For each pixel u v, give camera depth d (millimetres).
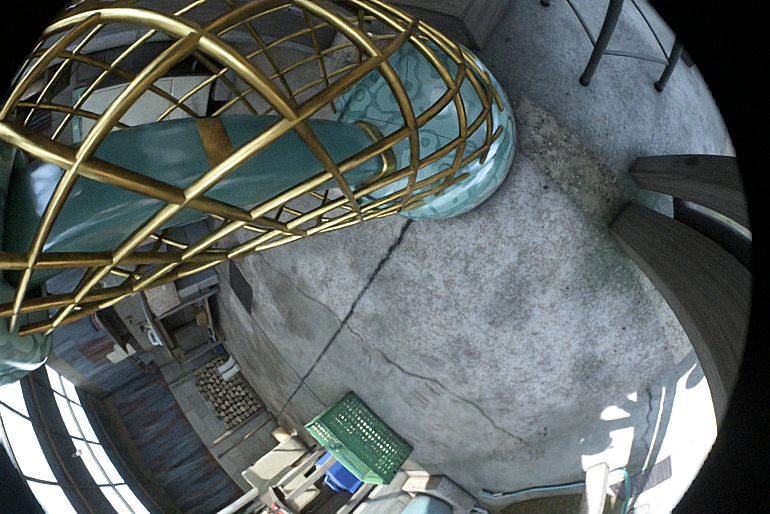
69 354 1249
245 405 2976
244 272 1583
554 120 334
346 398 1174
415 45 134
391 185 462
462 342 690
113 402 2093
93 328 1505
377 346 951
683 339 186
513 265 519
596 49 129
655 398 250
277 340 1635
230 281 1866
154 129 158
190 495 1841
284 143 265
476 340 655
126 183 64
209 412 2894
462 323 669
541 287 486
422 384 866
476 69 226
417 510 896
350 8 388
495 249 538
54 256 53
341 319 1038
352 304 953
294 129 107
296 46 508
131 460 1678
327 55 596
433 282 687
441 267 654
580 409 460
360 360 1064
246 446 2795
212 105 1178
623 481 274
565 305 453
